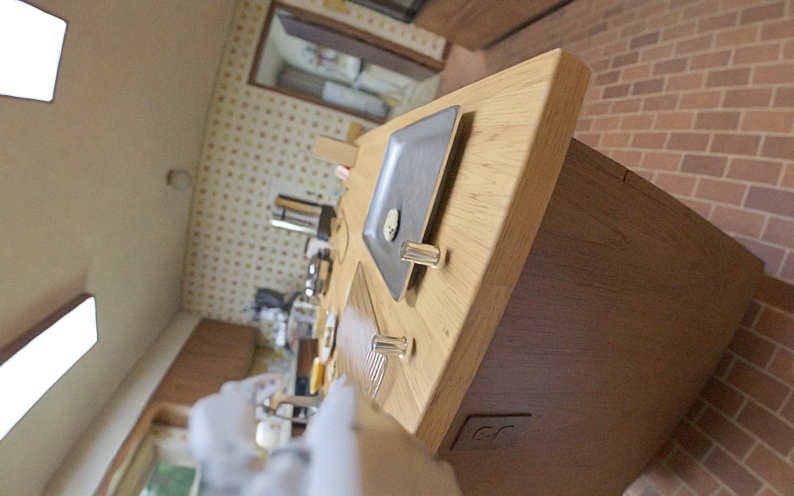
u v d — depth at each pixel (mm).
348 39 3188
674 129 856
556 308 350
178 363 2706
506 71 288
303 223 1640
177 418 2314
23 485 1006
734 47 660
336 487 73
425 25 2185
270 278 3642
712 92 734
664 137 889
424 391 303
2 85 707
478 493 446
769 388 487
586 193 310
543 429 427
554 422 429
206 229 3292
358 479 77
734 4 646
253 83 2955
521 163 240
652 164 923
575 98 231
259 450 2457
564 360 385
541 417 414
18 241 1018
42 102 918
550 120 232
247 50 2849
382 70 4676
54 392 1344
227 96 2942
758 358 529
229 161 3144
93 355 1759
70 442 1481
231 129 3052
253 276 3585
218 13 2403
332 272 1296
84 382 1660
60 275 1351
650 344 436
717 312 480
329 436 95
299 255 3643
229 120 3019
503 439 397
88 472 1424
